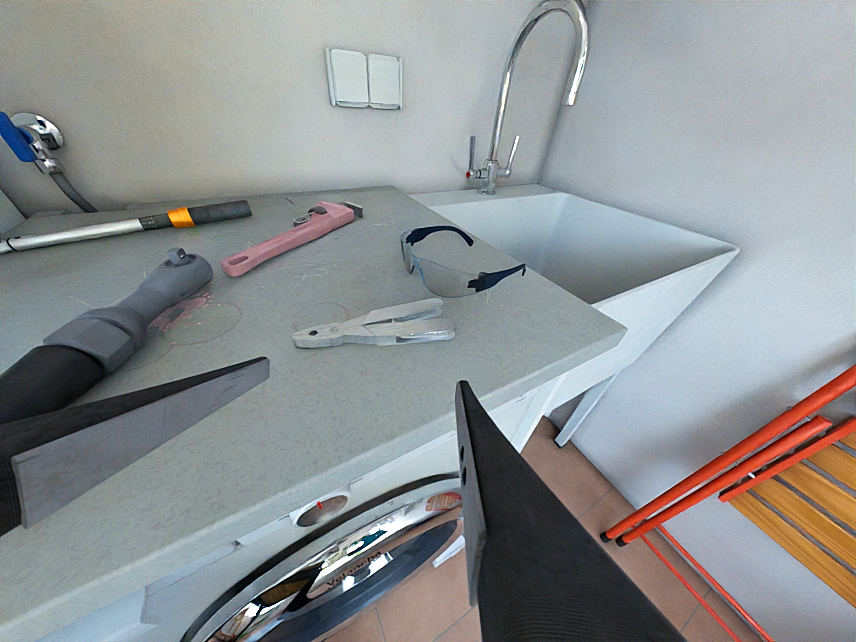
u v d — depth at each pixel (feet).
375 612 2.307
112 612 0.598
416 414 0.615
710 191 1.869
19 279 0.946
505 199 2.405
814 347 1.650
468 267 1.190
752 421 1.986
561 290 1.077
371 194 2.034
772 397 1.864
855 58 1.307
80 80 1.282
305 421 0.588
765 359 1.847
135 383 0.639
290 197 1.871
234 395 0.313
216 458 0.519
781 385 1.812
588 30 1.480
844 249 1.473
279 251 1.157
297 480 0.496
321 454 0.535
